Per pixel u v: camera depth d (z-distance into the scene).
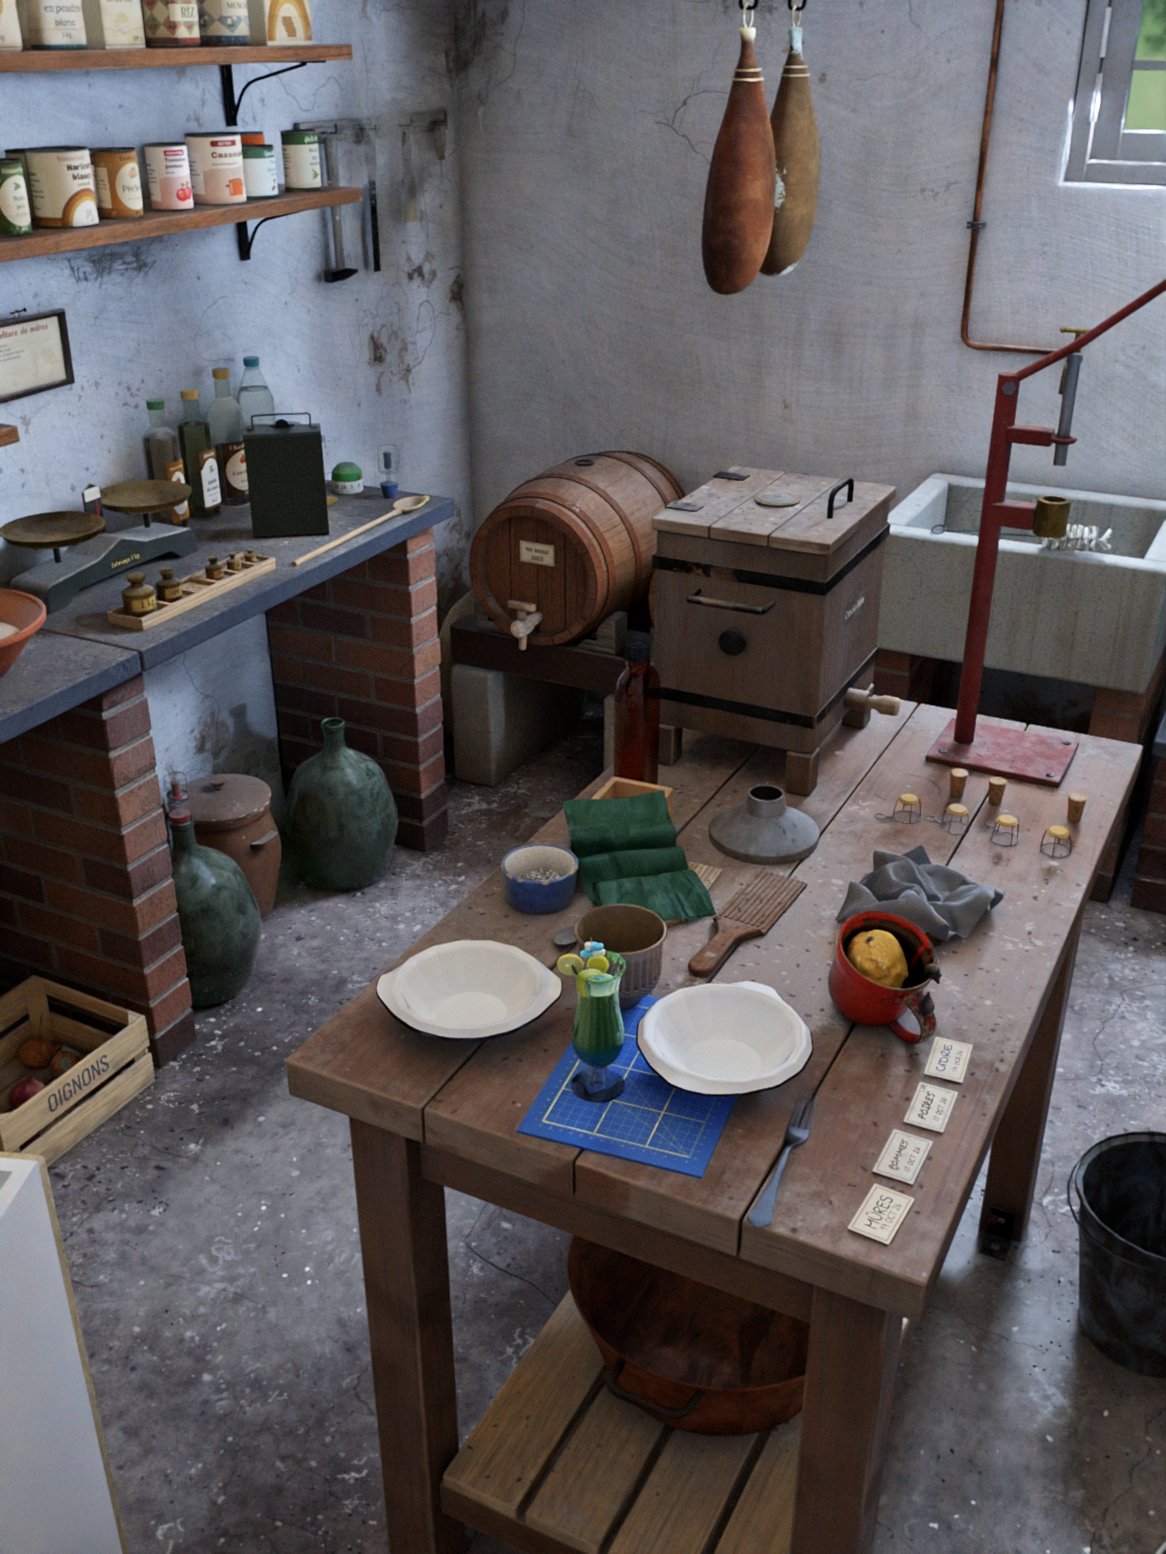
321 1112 2.682
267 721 3.542
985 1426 2.077
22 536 2.612
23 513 2.746
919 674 3.379
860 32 3.221
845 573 1.873
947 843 1.832
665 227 3.598
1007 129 3.165
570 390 3.893
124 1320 2.253
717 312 3.624
